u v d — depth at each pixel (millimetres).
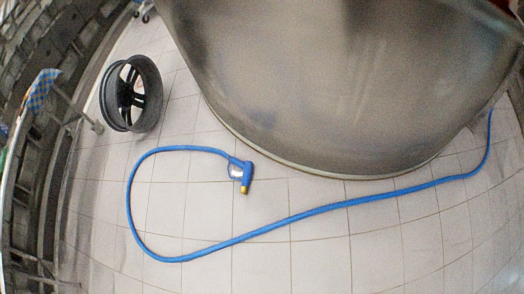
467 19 185
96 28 2041
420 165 875
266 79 560
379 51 340
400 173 895
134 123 1333
